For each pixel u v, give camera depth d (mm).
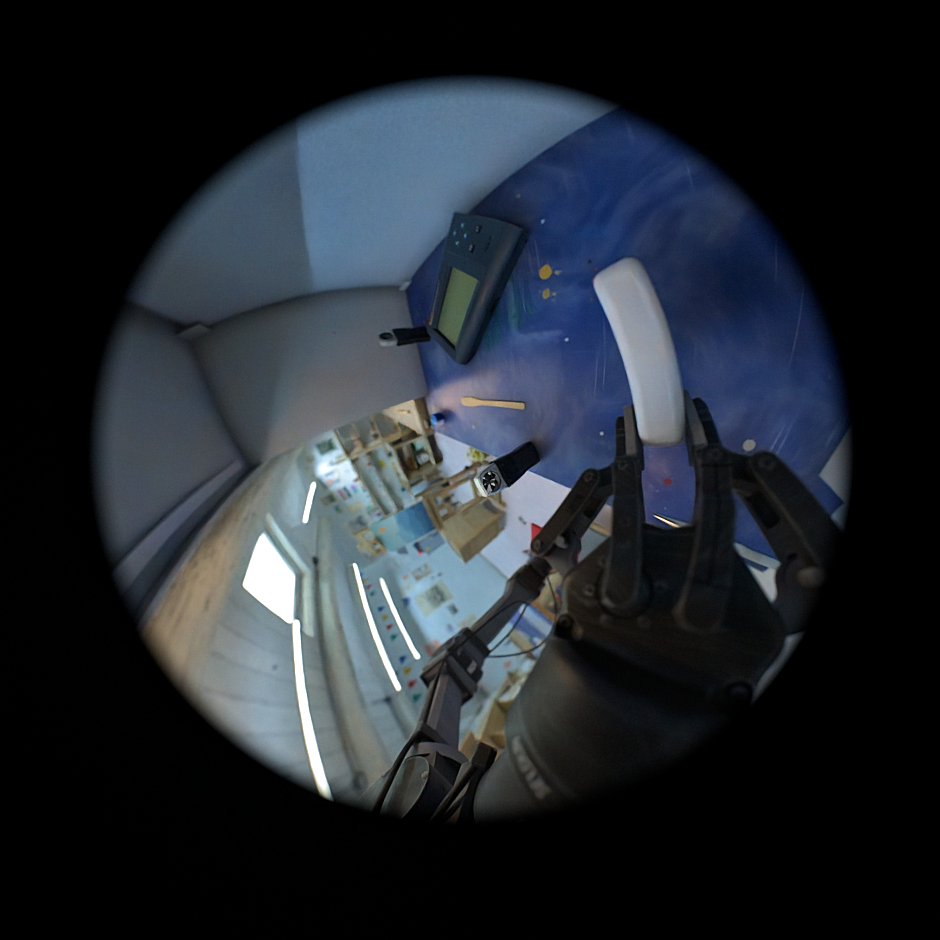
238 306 127
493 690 1496
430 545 3246
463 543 1877
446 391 430
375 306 334
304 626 789
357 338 339
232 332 151
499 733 204
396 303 362
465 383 357
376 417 2615
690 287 54
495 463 243
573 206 72
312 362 293
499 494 2023
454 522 2187
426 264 260
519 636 1366
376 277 269
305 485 2101
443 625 2686
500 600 325
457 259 162
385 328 372
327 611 1068
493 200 110
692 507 113
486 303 183
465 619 2771
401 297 362
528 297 172
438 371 417
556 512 87
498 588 3305
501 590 3250
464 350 250
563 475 261
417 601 3201
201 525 84
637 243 63
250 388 216
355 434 2312
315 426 339
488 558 3895
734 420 65
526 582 363
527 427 281
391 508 3252
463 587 3445
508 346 235
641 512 53
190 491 86
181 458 81
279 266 115
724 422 73
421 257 241
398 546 1665
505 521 2318
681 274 53
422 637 2461
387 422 2760
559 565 74
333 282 225
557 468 266
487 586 3391
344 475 2503
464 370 339
